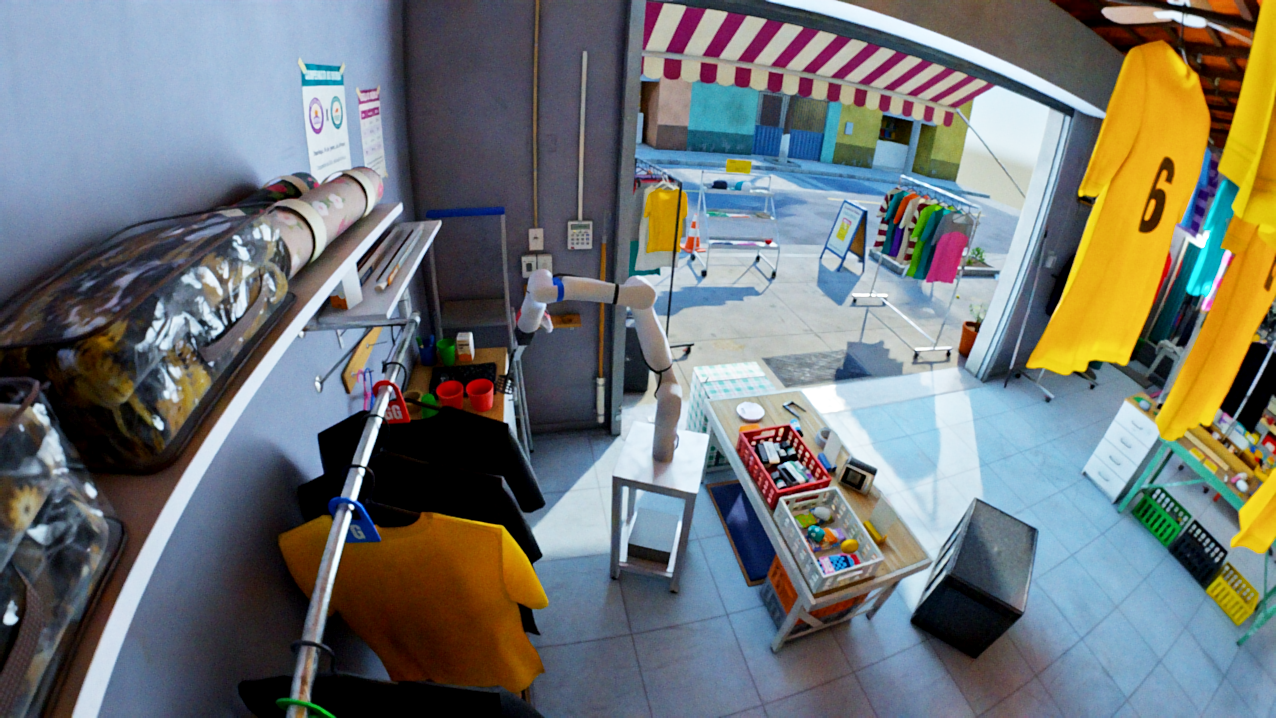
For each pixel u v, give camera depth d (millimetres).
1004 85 2399
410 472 968
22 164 207
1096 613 1740
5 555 87
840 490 1935
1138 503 2307
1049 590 1932
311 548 661
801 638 1835
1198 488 2458
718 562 2199
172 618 397
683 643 1809
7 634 71
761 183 11209
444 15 1702
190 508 504
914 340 4466
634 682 1639
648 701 1570
